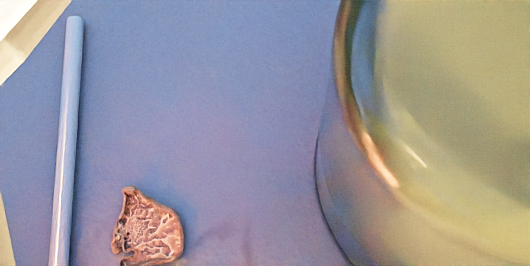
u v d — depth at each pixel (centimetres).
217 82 28.2
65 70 28.3
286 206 26.2
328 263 25.3
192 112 27.8
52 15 5.1
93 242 26.2
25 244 26.4
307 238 25.7
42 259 26.1
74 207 26.8
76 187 27.0
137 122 27.8
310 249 25.6
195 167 27.0
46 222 26.6
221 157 27.0
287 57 28.3
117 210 26.6
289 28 28.8
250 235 25.9
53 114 28.2
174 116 27.8
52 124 28.0
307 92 27.7
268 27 28.9
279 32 28.7
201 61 28.5
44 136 27.9
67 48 28.6
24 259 26.2
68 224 26.1
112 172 27.1
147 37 29.1
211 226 26.1
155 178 26.9
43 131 28.0
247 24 29.0
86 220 26.6
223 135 27.4
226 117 27.6
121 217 26.2
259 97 27.8
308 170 26.6
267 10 29.1
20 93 28.6
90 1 29.9
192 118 27.7
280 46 28.5
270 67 28.2
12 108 28.4
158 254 25.7
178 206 26.5
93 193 26.9
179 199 26.6
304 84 27.9
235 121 27.5
